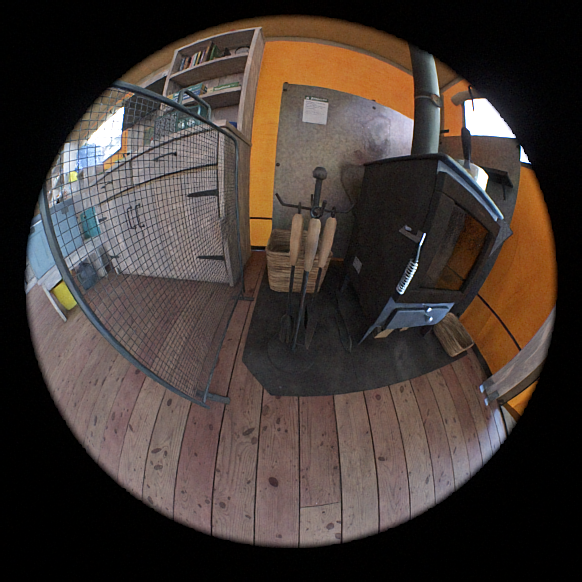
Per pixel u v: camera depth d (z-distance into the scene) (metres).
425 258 0.289
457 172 0.164
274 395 0.407
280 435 0.299
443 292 0.361
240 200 0.769
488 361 0.315
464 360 0.430
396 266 0.383
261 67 0.350
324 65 0.331
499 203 0.223
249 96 0.422
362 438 0.278
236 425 0.307
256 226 1.143
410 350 0.543
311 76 0.416
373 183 0.480
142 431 0.175
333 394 0.413
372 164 0.462
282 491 0.145
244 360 0.497
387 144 0.627
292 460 0.233
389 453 0.211
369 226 0.544
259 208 1.060
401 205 0.341
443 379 0.386
